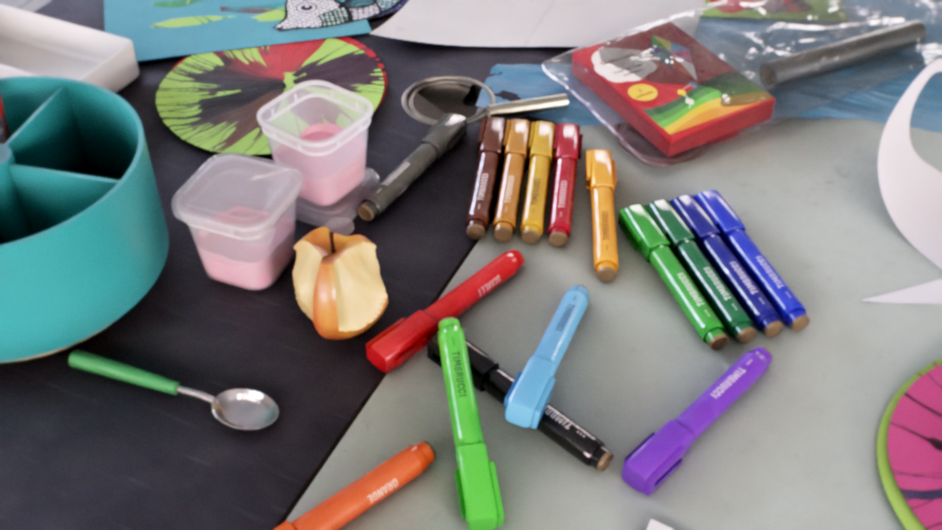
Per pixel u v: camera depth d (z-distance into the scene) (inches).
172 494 22.33
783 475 22.86
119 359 25.29
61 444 23.32
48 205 25.30
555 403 24.37
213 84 34.51
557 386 24.77
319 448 23.31
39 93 27.70
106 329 26.06
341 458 23.10
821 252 28.55
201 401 24.31
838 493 22.52
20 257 22.56
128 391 24.52
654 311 26.74
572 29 37.55
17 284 22.94
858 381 24.98
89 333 24.88
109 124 27.71
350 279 24.56
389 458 23.11
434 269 27.88
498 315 26.57
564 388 24.72
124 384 24.69
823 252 28.55
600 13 38.45
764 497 22.42
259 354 25.46
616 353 25.60
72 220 22.93
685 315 26.38
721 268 27.31
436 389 24.66
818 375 25.11
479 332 26.10
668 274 27.02
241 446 23.33
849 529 21.83
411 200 30.13
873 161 31.80
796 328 26.10
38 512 21.96
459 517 21.96
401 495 22.37
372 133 32.68
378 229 29.12
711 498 22.39
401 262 28.08
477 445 22.27
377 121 33.19
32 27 35.98
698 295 26.29
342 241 24.96
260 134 32.29
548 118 33.37
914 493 22.26
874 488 22.62
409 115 33.47
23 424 23.74
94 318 24.75
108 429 23.66
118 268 24.71
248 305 26.76
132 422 23.82
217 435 23.56
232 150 31.63
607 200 29.19
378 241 28.73
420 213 29.68
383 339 24.95
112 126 27.68
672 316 26.60
